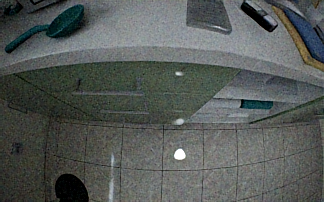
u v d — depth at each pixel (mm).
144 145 984
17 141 579
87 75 270
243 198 828
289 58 173
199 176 909
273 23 176
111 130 1016
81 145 970
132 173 916
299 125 1018
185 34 175
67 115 782
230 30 168
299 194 762
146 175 913
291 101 445
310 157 887
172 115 639
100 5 206
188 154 963
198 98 395
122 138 998
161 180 902
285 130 1006
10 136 522
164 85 317
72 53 175
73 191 813
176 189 879
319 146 884
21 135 623
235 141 989
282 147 953
